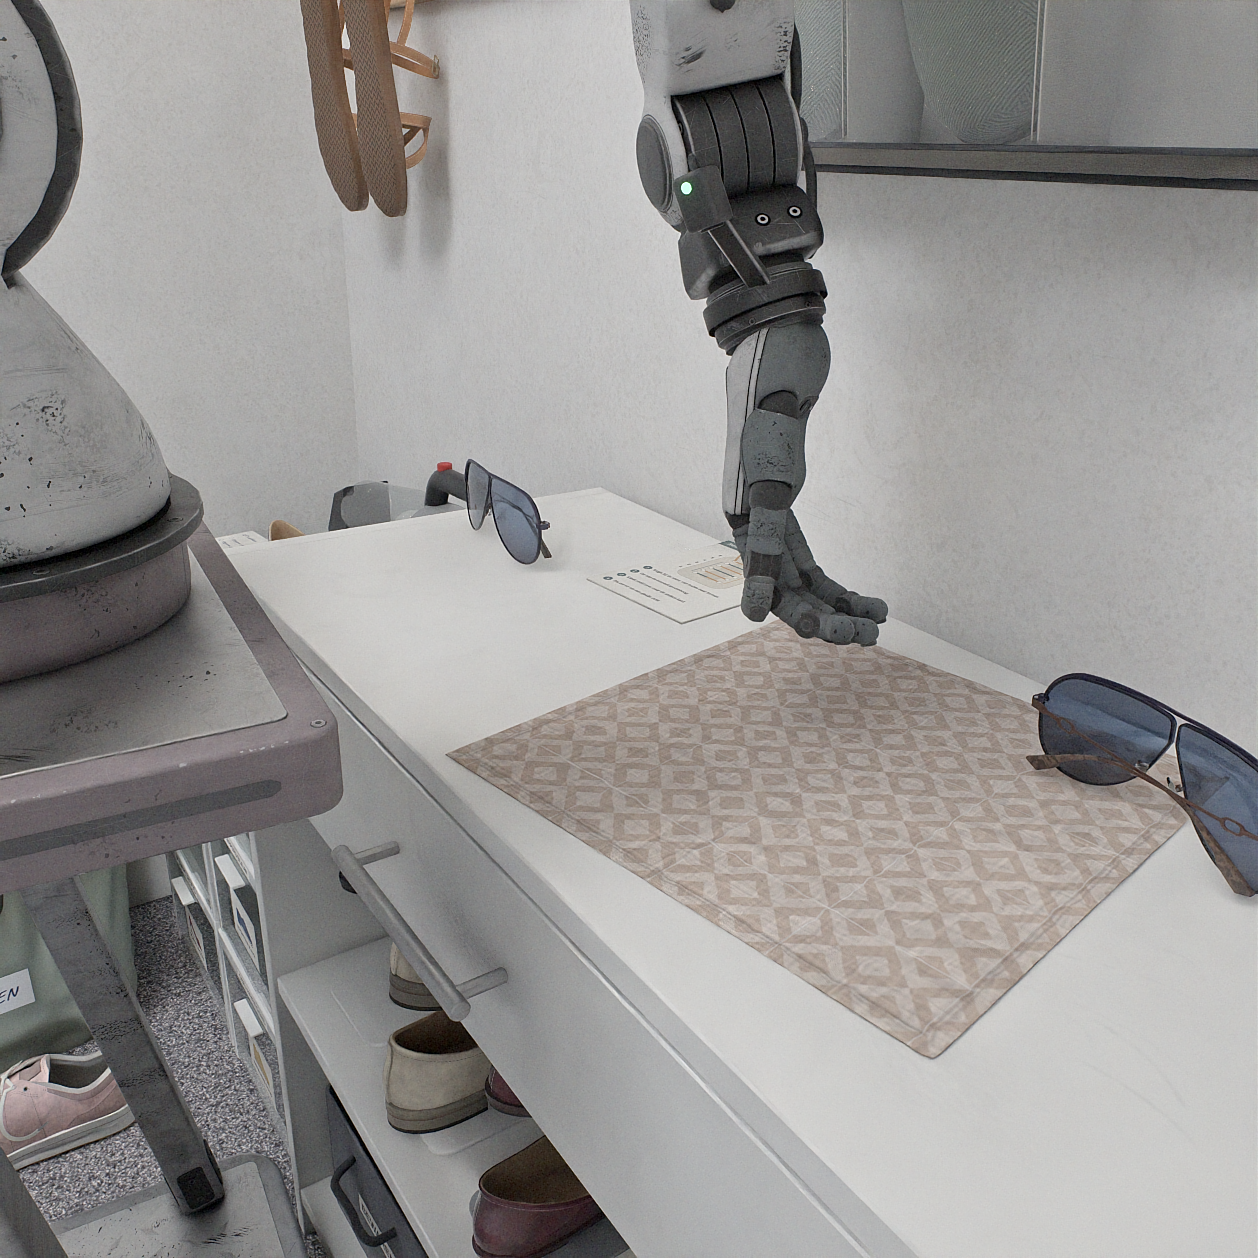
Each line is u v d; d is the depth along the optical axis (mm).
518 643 714
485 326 1201
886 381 751
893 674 682
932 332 711
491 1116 866
